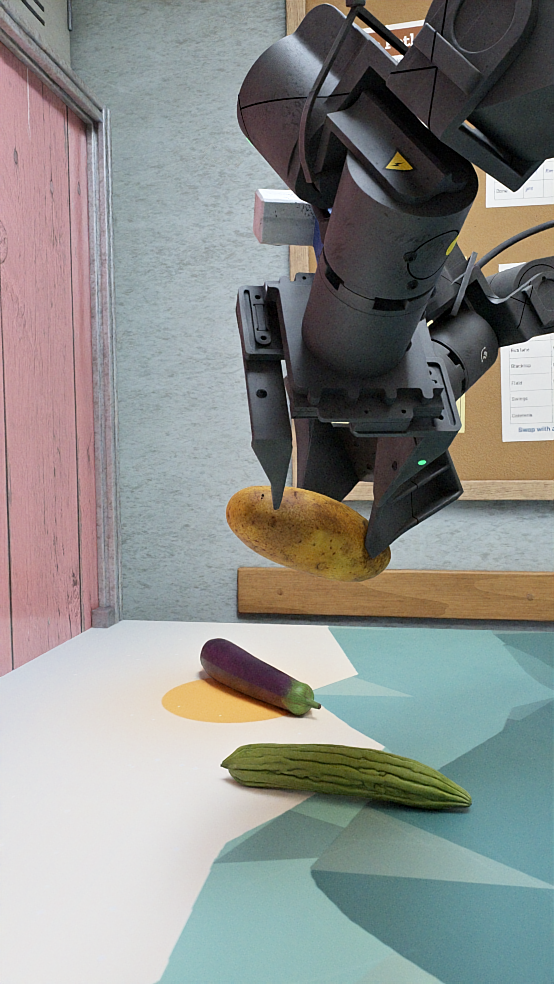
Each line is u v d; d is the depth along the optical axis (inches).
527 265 22.77
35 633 39.78
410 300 13.88
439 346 22.03
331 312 14.44
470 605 49.09
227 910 17.70
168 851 20.35
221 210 51.48
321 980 15.32
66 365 43.42
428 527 49.96
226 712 31.10
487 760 25.96
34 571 39.71
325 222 14.46
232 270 51.55
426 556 50.08
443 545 49.83
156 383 52.96
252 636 43.75
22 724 30.06
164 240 52.33
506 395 48.05
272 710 31.26
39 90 40.49
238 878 19.02
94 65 52.64
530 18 10.38
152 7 51.67
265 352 16.36
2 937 16.83
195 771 25.41
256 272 51.25
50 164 41.66
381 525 19.63
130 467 53.63
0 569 36.50
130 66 52.16
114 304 47.30
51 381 41.64
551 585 48.08
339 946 16.36
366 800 23.14
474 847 20.33
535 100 10.91
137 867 19.59
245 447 52.00
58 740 28.33
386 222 12.31
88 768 25.78
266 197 16.57
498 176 12.92
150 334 52.86
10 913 17.71
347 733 28.61
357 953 16.13
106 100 52.61
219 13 50.83
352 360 15.12
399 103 13.28
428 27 11.02
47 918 17.50
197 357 52.31
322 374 15.43
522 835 20.92
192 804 23.04
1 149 36.78
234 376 51.89
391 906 17.76
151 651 40.78
